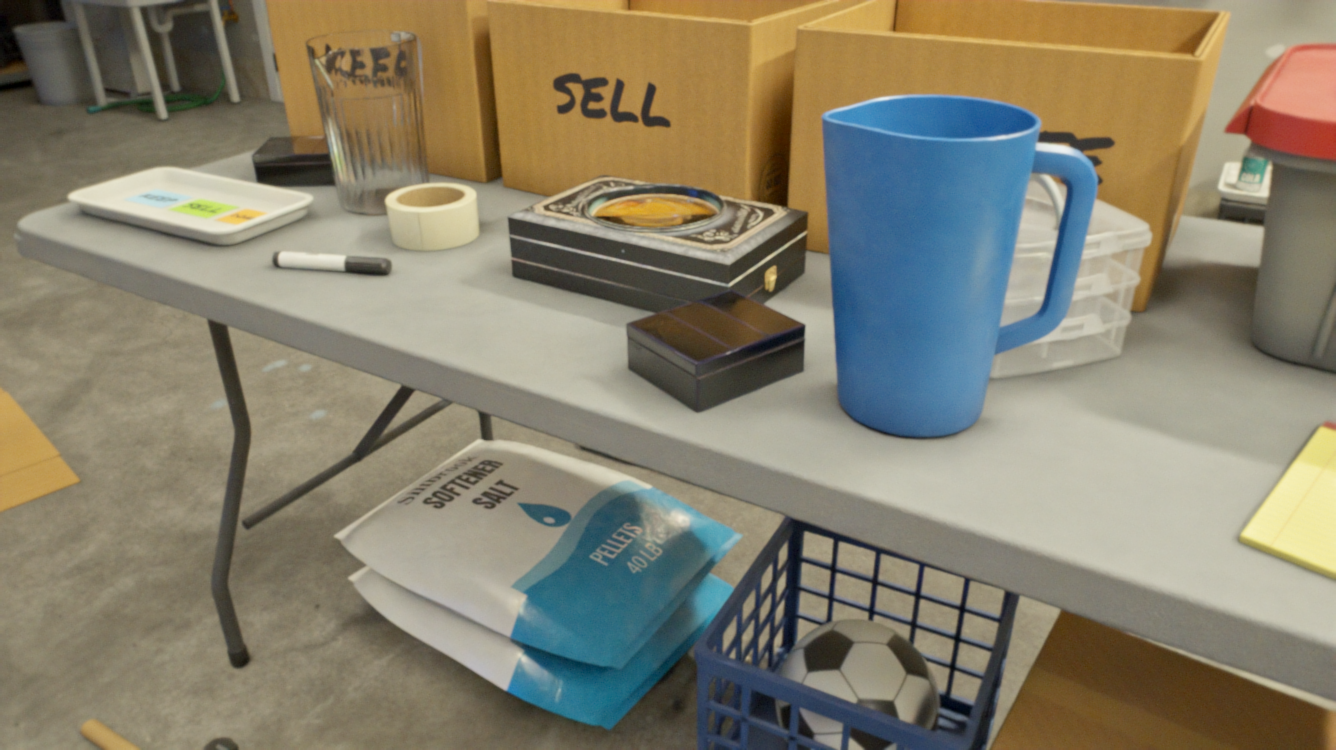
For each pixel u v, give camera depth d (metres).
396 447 2.162
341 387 2.406
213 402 2.348
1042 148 0.712
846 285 0.749
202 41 5.284
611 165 1.232
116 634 1.656
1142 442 0.762
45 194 3.795
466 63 1.298
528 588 1.445
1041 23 1.174
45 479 2.062
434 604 1.579
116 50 5.201
